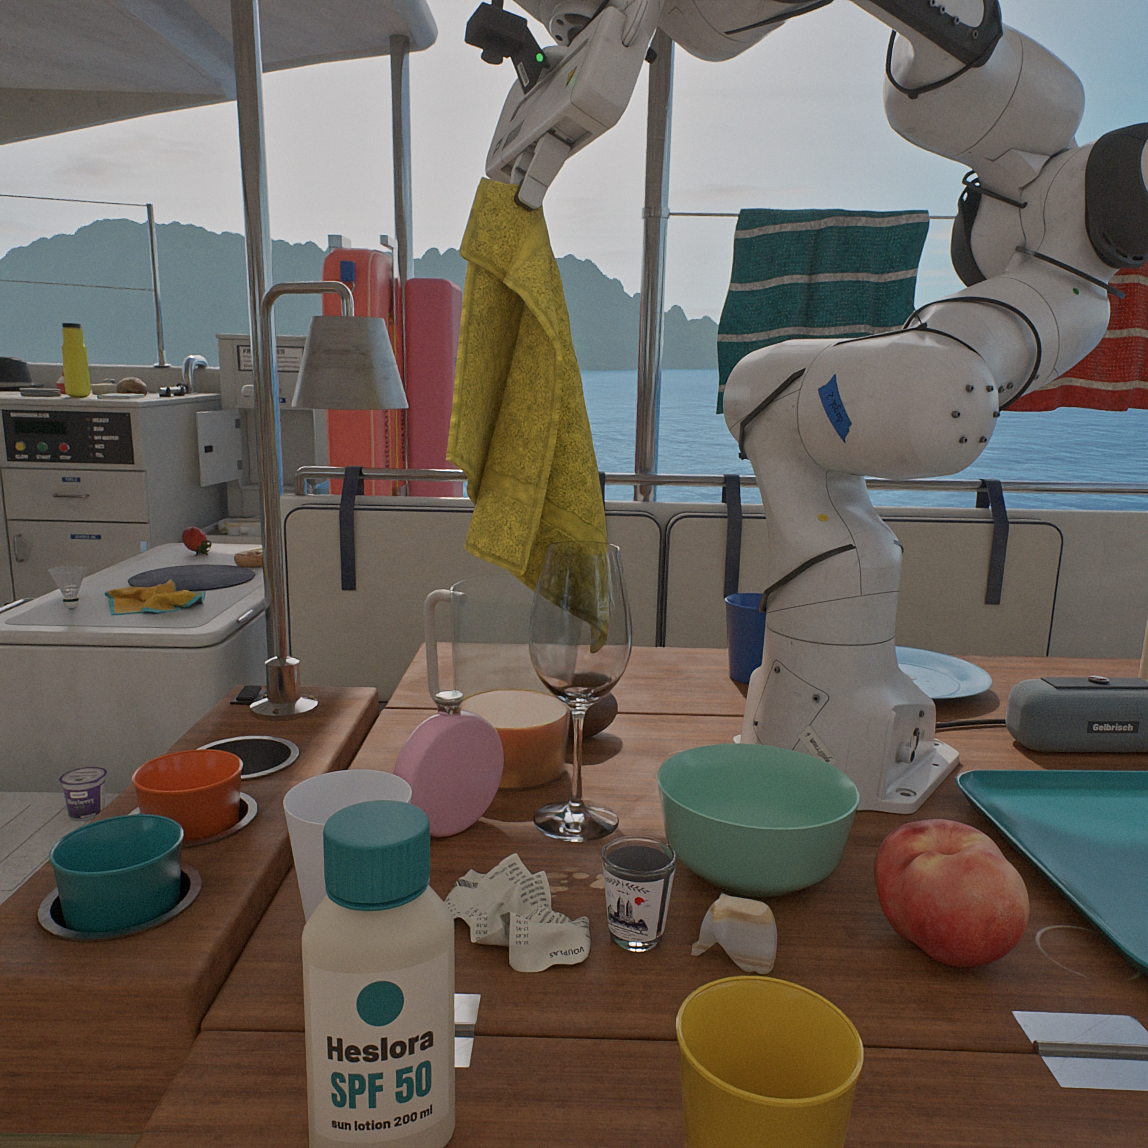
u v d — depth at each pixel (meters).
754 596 1.168
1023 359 0.819
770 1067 0.440
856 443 0.738
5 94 3.662
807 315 1.718
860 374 0.729
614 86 0.642
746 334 1.710
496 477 0.765
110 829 0.642
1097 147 0.841
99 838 0.639
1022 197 0.898
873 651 0.803
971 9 0.755
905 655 1.213
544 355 0.727
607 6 0.701
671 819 0.678
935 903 0.577
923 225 1.672
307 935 0.426
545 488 0.739
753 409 0.829
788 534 0.806
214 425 3.554
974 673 1.140
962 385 0.691
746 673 1.125
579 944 0.605
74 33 3.008
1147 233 0.834
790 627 0.814
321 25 2.861
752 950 0.592
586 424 0.771
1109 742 0.933
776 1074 0.440
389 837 0.414
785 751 0.759
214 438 3.559
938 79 0.795
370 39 2.973
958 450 0.705
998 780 0.851
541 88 0.744
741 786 0.769
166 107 3.663
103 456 3.155
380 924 0.421
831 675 0.802
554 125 0.699
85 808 1.562
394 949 0.421
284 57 3.176
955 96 0.813
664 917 0.614
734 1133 0.377
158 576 2.115
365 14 2.760
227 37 2.995
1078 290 0.854
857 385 0.728
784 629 0.819
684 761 0.751
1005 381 0.814
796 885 0.652
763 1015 0.438
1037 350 0.815
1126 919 0.658
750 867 0.644
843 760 0.810
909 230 1.672
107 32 2.987
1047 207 0.874
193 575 2.131
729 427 0.880
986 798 0.832
